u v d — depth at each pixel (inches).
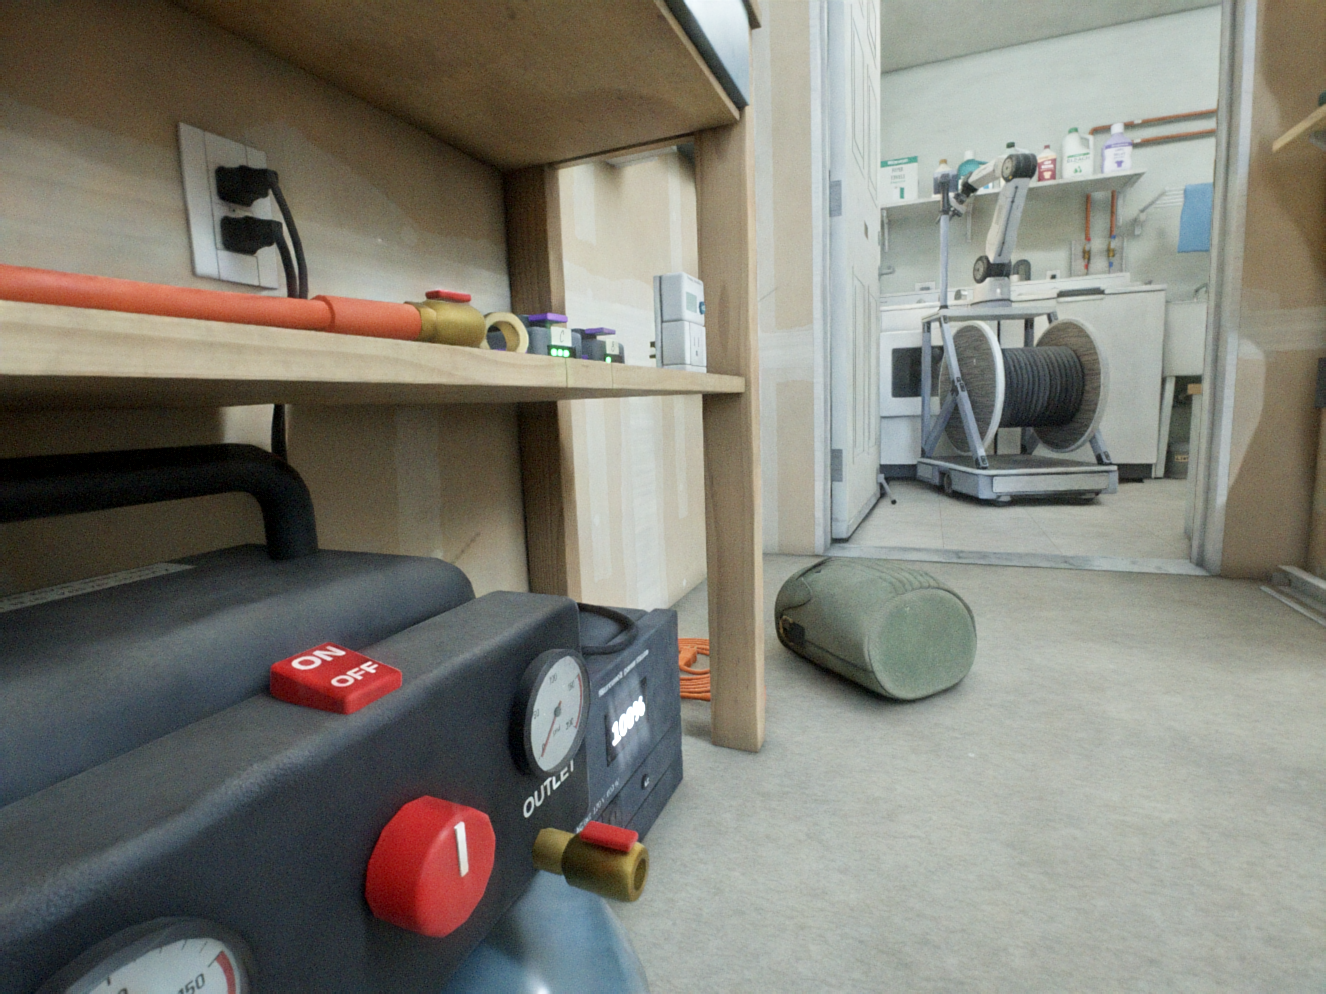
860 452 86.48
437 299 12.07
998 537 77.82
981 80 144.11
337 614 10.19
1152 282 137.03
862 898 22.27
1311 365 53.70
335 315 9.59
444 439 29.69
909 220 153.94
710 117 27.60
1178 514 87.56
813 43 65.53
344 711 7.70
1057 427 106.68
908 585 37.76
